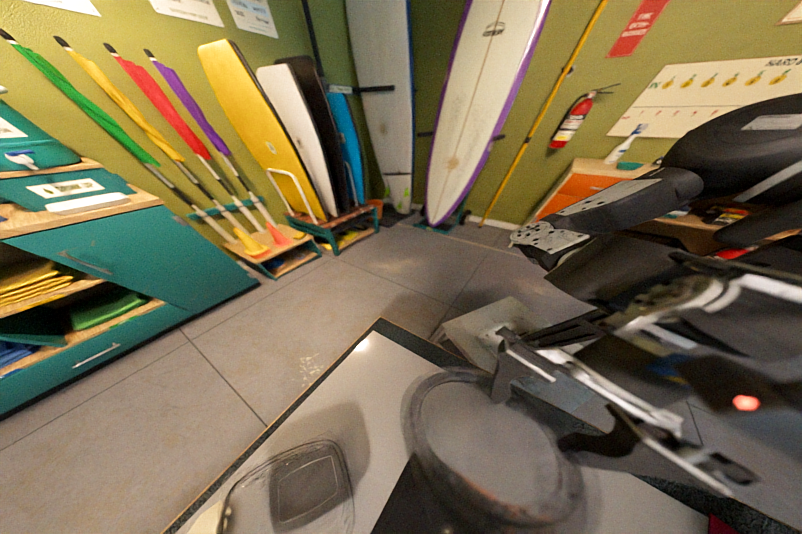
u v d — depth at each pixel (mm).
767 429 72
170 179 1064
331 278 1543
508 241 1977
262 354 1059
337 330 1174
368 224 2289
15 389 774
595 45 1080
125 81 812
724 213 1071
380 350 369
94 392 917
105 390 923
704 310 116
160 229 845
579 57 1134
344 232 1968
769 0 806
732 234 210
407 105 1439
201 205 1229
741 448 757
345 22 1289
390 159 1903
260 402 883
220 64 795
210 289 1158
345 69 1447
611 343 149
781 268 209
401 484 234
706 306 116
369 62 1370
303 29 1149
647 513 218
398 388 318
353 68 1487
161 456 745
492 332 700
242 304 1336
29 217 647
